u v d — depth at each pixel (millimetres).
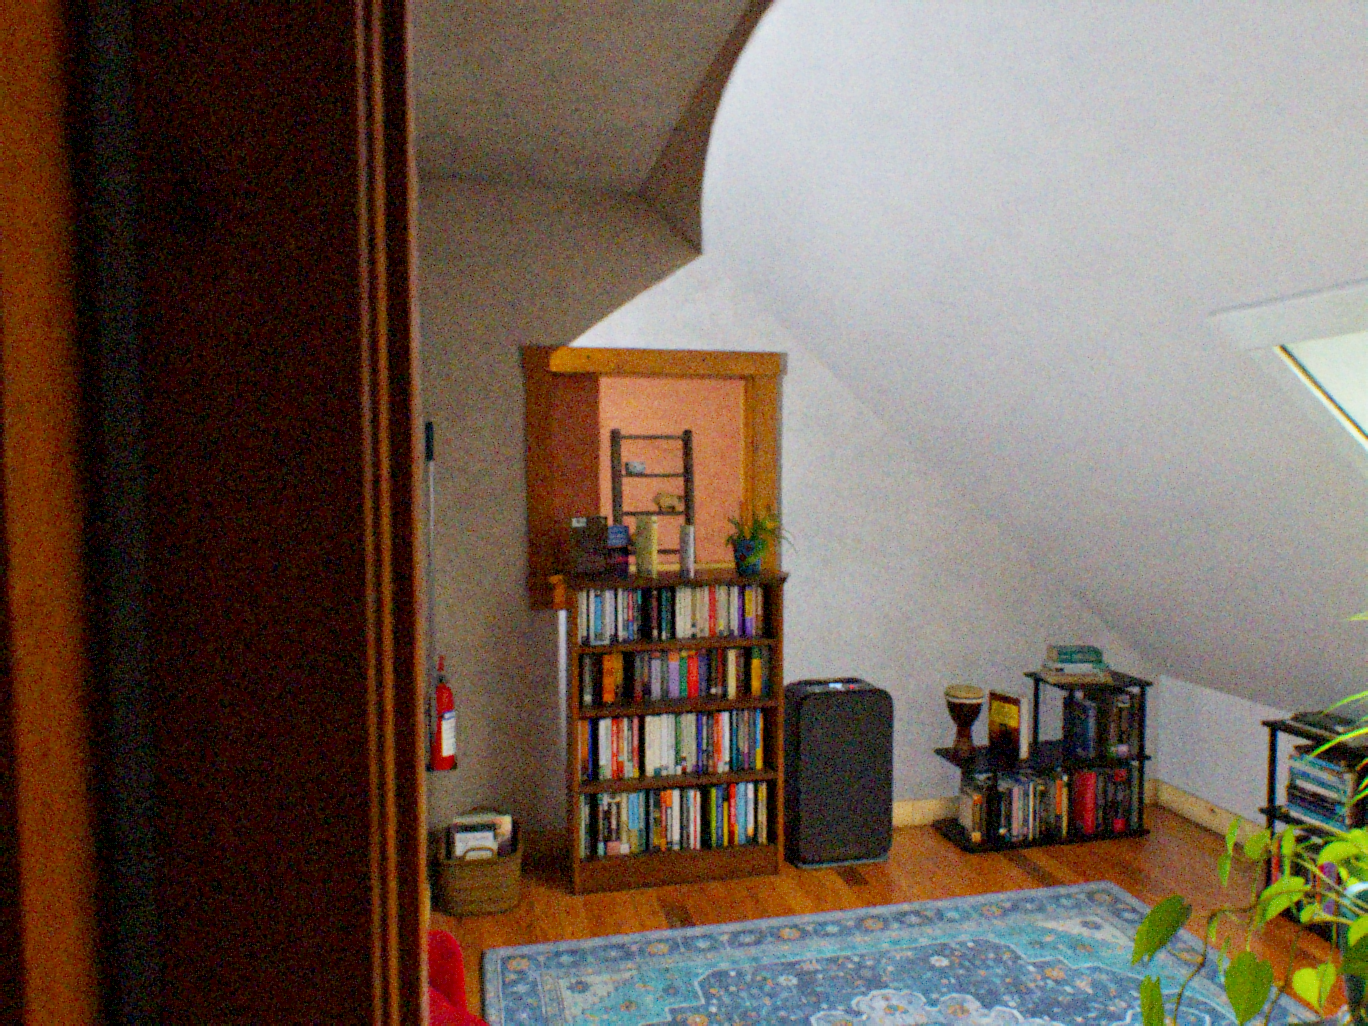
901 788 3754
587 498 3590
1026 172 1874
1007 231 2082
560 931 2905
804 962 2707
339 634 422
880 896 3139
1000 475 3325
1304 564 2424
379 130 445
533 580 3356
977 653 3800
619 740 3218
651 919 2981
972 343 2635
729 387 3694
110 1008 394
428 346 3270
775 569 3572
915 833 3681
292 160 408
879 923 2938
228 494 409
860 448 3645
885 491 3677
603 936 2873
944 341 2742
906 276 2567
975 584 3783
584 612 3177
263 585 413
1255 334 1782
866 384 3463
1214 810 3688
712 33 2161
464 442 3313
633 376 3516
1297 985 1266
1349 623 2525
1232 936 2867
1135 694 3625
